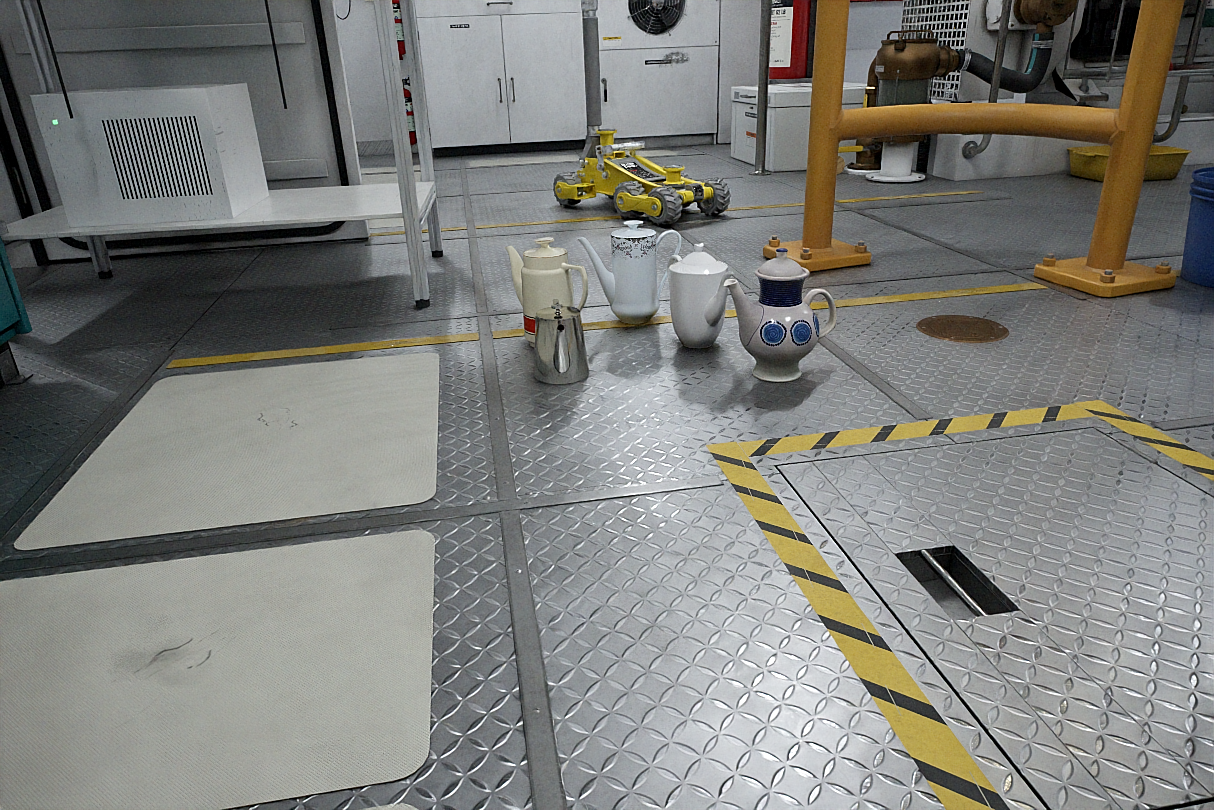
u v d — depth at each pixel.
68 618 0.929
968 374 1.500
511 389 1.514
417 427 1.371
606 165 3.078
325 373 1.621
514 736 0.747
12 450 1.350
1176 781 0.677
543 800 0.680
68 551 1.061
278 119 2.580
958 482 1.141
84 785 0.712
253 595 0.956
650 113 4.885
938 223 2.705
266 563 1.016
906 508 1.083
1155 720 0.737
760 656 0.833
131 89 1.942
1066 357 1.560
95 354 1.786
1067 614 0.875
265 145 2.603
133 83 2.472
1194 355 1.545
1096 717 0.743
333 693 0.804
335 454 1.288
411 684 0.812
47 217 2.081
